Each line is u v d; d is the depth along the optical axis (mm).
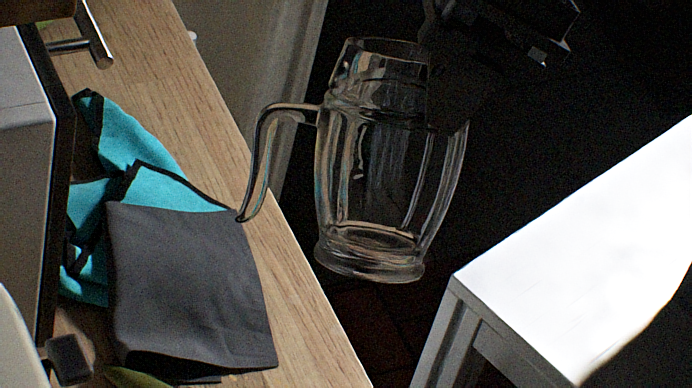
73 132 1049
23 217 1083
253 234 1343
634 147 2845
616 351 1342
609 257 1409
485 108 2838
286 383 1253
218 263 1294
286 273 1323
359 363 1278
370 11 2944
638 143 2854
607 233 1427
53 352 1033
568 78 2930
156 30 1476
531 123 2835
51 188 1082
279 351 1271
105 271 1271
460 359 1403
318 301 1310
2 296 1019
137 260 1272
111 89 1419
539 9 860
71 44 1098
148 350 1217
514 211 2692
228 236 1320
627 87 2943
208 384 1239
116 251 1269
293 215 2596
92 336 1247
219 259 1297
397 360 2449
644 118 2898
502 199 2705
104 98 1392
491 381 2456
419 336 2486
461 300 1373
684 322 1377
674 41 2965
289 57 1838
